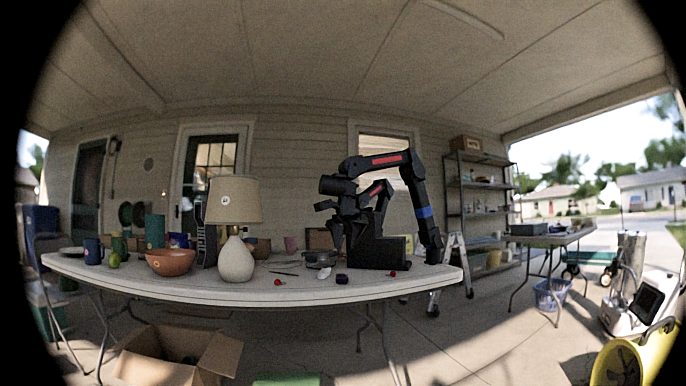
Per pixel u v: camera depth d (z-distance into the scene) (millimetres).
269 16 1117
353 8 1136
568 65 1207
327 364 1062
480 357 964
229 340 855
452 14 1058
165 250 552
